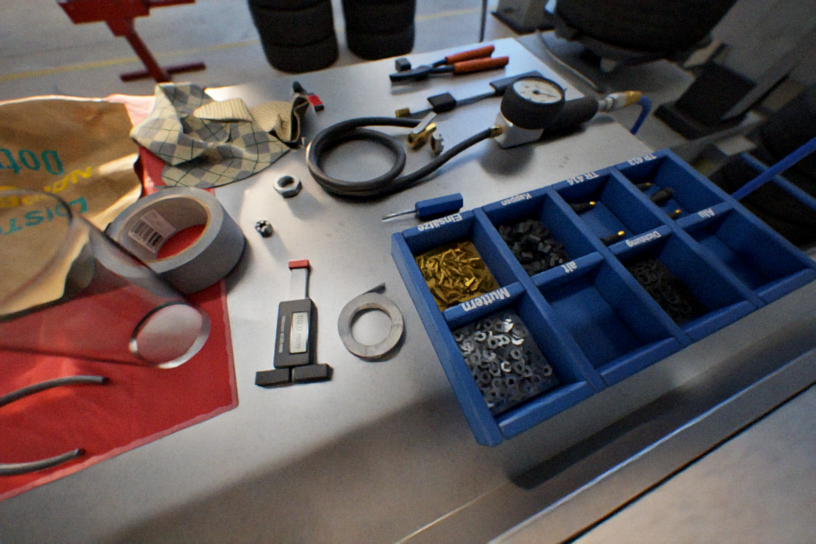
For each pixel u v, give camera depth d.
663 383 0.256
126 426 0.227
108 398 0.237
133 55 2.244
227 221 0.285
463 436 0.231
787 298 0.302
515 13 2.581
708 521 0.124
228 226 0.285
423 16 2.747
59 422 0.227
